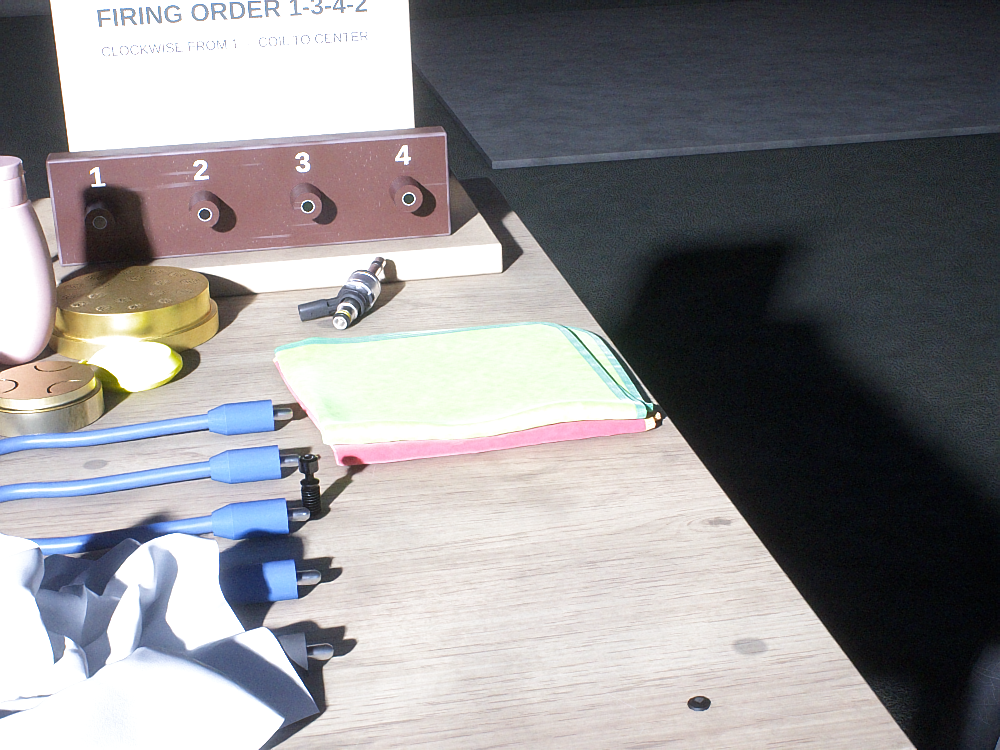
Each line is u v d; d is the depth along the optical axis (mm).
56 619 539
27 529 660
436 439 715
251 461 690
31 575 520
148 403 788
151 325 844
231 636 546
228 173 941
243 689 497
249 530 639
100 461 723
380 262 932
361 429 700
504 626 575
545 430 721
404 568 619
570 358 804
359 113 1099
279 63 1077
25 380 769
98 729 464
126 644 525
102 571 583
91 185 929
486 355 812
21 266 815
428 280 961
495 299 923
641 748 502
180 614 553
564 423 725
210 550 570
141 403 788
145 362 804
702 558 619
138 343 831
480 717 521
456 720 520
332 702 532
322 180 953
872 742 501
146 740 477
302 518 647
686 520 650
